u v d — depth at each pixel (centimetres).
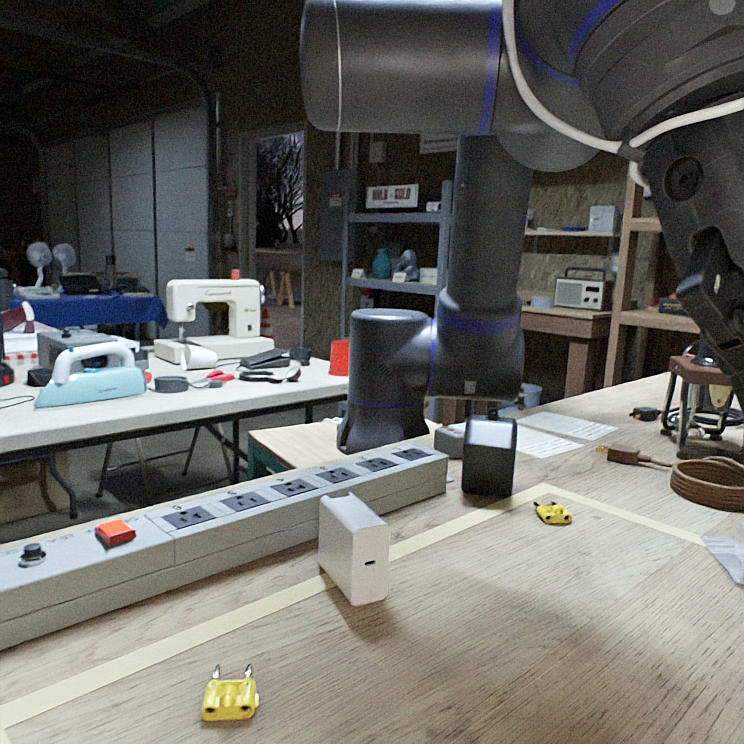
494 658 40.9
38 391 168.8
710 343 28.1
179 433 379.5
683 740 34.5
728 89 31.1
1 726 33.5
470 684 38.4
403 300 429.2
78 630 42.0
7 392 166.4
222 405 167.7
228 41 550.1
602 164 317.2
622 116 32.5
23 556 42.4
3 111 1021.1
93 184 792.7
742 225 28.1
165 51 634.8
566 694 37.8
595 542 58.1
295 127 496.1
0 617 39.1
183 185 621.8
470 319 113.4
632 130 33.1
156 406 158.7
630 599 48.6
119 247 753.5
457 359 118.8
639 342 302.4
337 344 201.7
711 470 74.6
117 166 732.9
